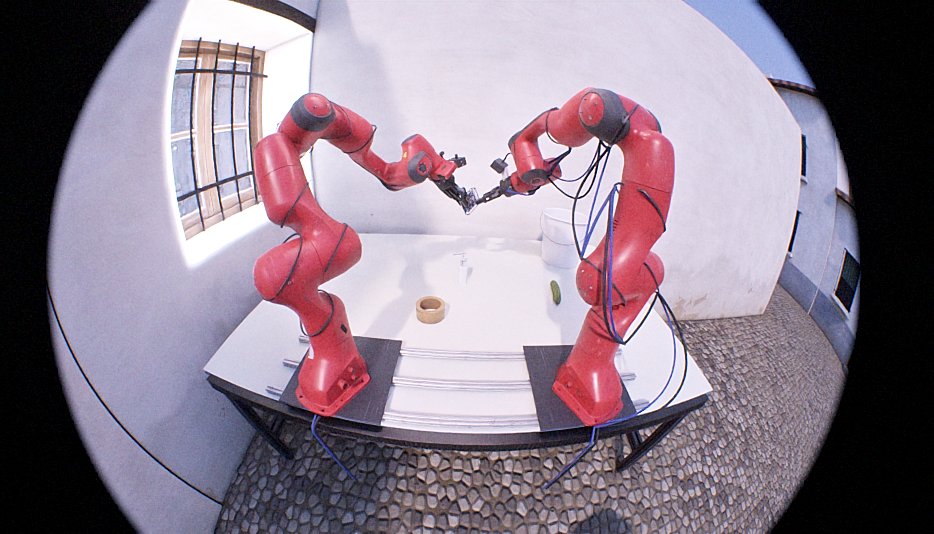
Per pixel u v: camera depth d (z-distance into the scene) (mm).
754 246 1423
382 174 799
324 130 511
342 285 1079
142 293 406
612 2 772
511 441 509
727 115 940
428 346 786
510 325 886
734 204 1301
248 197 1436
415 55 1170
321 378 518
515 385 633
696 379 573
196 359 669
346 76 1233
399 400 604
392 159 1507
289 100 1250
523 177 757
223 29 481
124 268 314
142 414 287
